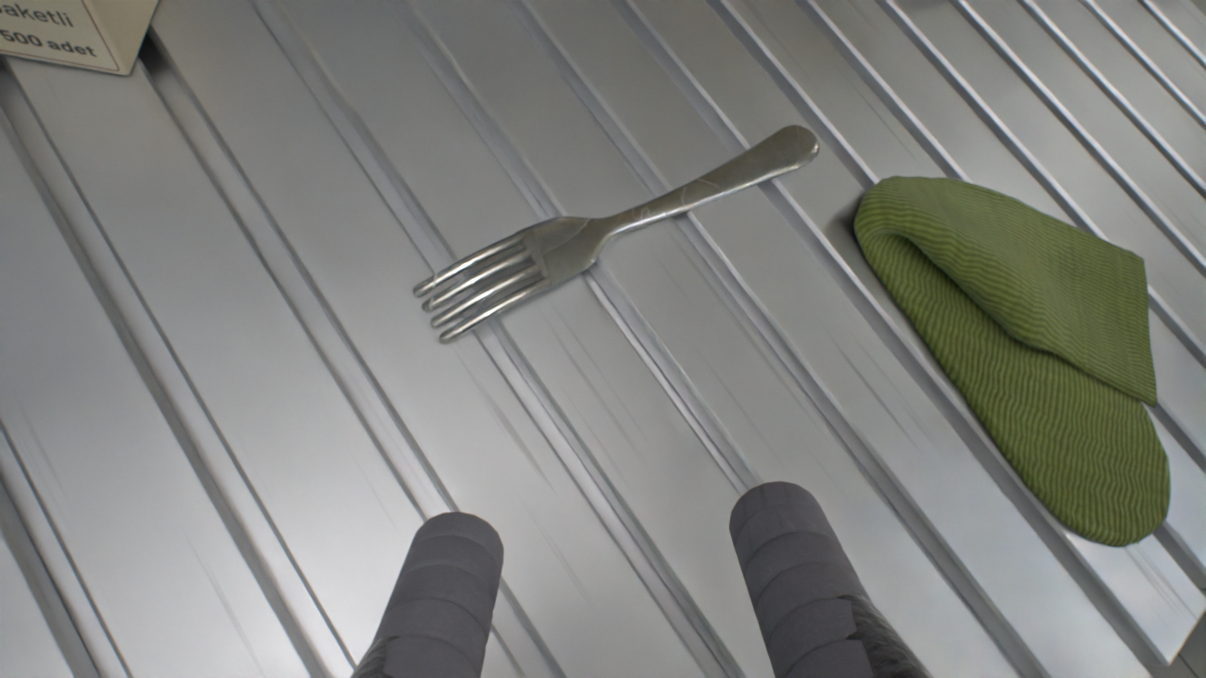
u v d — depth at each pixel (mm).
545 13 304
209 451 218
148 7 251
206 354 217
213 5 265
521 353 243
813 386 272
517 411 234
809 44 338
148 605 189
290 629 196
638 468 237
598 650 212
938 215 289
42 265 215
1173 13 431
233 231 234
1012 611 251
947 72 360
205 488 203
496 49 290
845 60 340
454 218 256
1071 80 379
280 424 215
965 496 264
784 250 287
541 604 213
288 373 221
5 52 235
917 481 262
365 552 207
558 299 254
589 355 248
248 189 246
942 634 241
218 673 187
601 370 247
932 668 236
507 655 206
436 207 256
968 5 382
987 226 304
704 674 218
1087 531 268
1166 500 283
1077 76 382
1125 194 354
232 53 259
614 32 310
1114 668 253
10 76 247
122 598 188
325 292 234
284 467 210
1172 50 415
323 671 203
